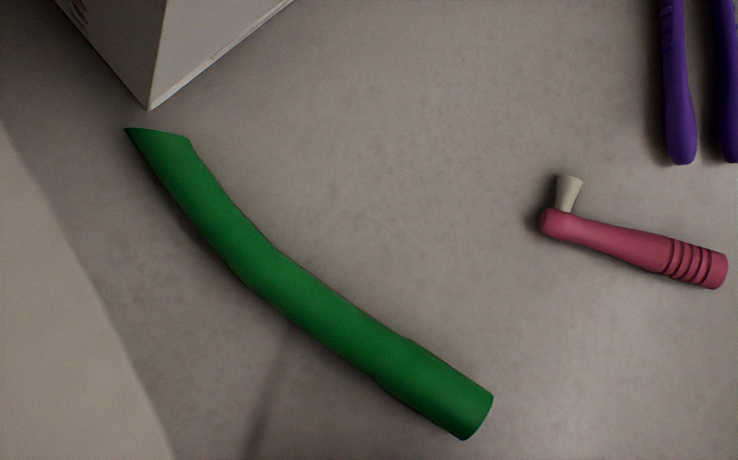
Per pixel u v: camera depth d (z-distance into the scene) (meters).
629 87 0.374
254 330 0.344
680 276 0.364
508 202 0.363
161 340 0.338
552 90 0.368
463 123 0.362
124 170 0.339
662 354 0.369
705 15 0.381
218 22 0.298
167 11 0.230
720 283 0.363
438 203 0.358
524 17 0.368
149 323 0.338
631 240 0.358
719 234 0.377
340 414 0.347
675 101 0.366
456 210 0.359
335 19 0.356
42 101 0.336
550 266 0.364
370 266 0.352
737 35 0.383
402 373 0.335
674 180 0.375
